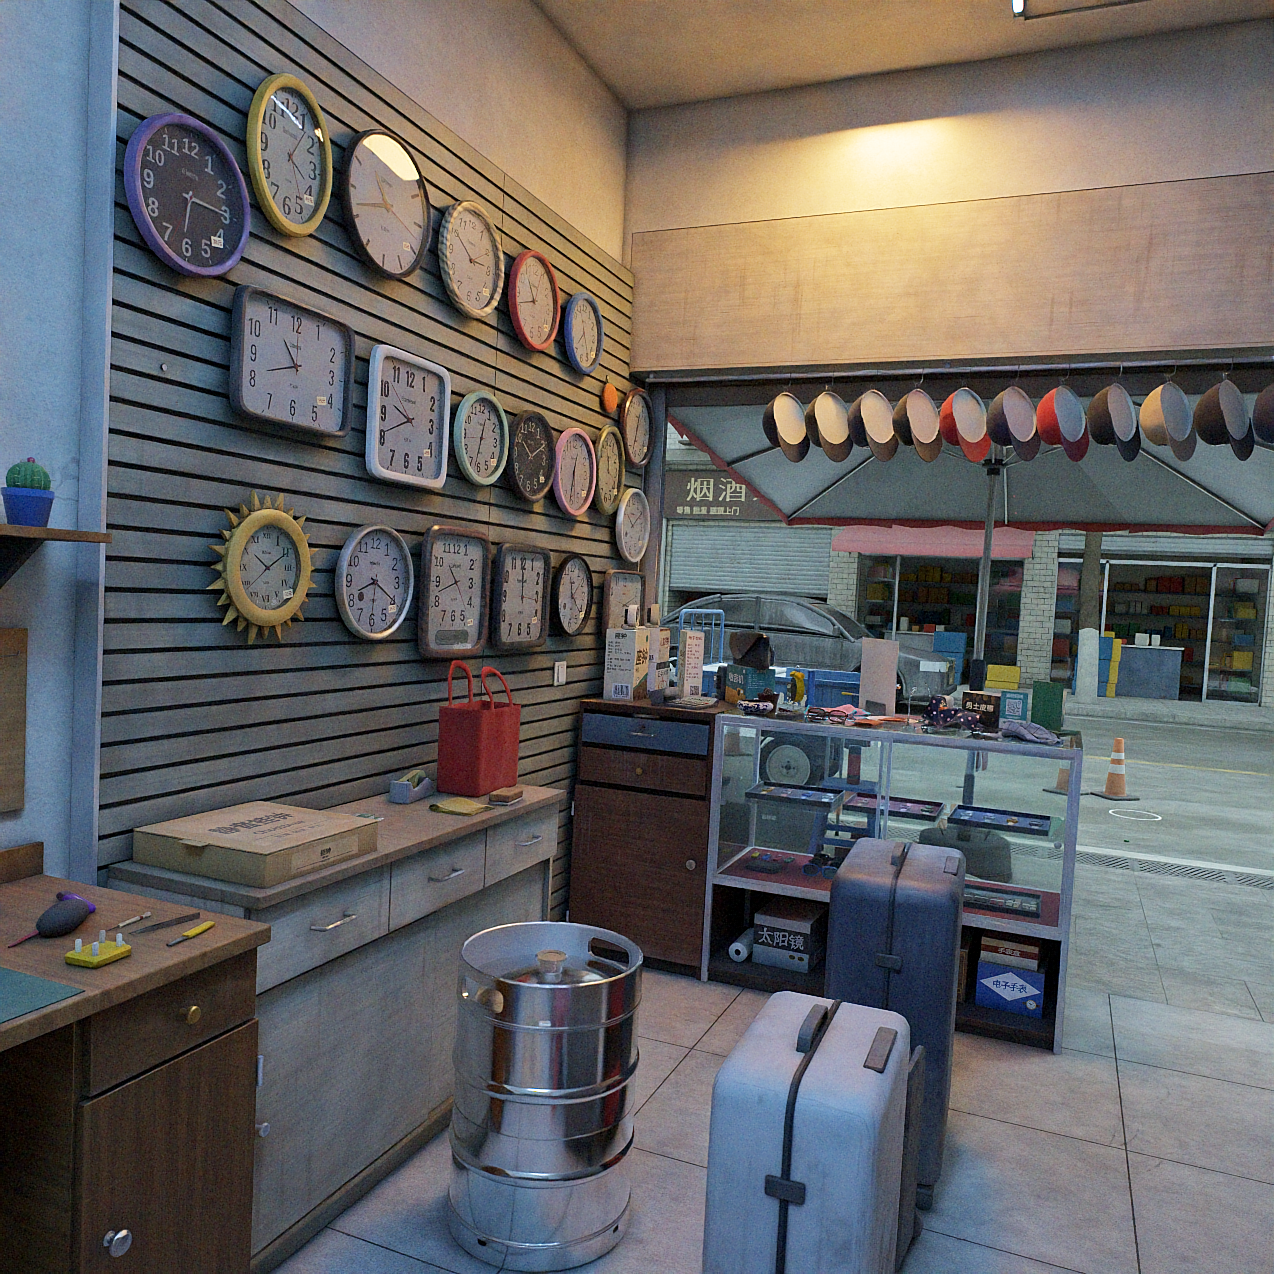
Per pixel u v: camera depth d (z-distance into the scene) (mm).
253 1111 1716
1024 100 3528
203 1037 1602
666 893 3717
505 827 2689
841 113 3772
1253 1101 2979
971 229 3607
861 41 3501
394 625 2718
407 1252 2113
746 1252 1562
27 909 1713
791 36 3492
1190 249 3346
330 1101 2126
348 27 2554
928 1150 2322
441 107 2935
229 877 1924
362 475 2628
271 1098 1960
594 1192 2103
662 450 4327
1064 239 3491
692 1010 3424
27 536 1674
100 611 1940
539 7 3397
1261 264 3270
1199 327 3342
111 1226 1465
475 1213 2104
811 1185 1522
